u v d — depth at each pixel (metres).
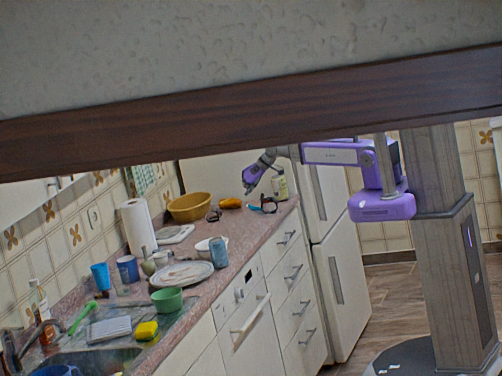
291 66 1.318
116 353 4.196
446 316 4.907
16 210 3.829
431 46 1.264
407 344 5.342
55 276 4.679
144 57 1.368
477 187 6.867
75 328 4.443
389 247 7.144
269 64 1.325
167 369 4.156
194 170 5.764
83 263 4.894
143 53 1.367
